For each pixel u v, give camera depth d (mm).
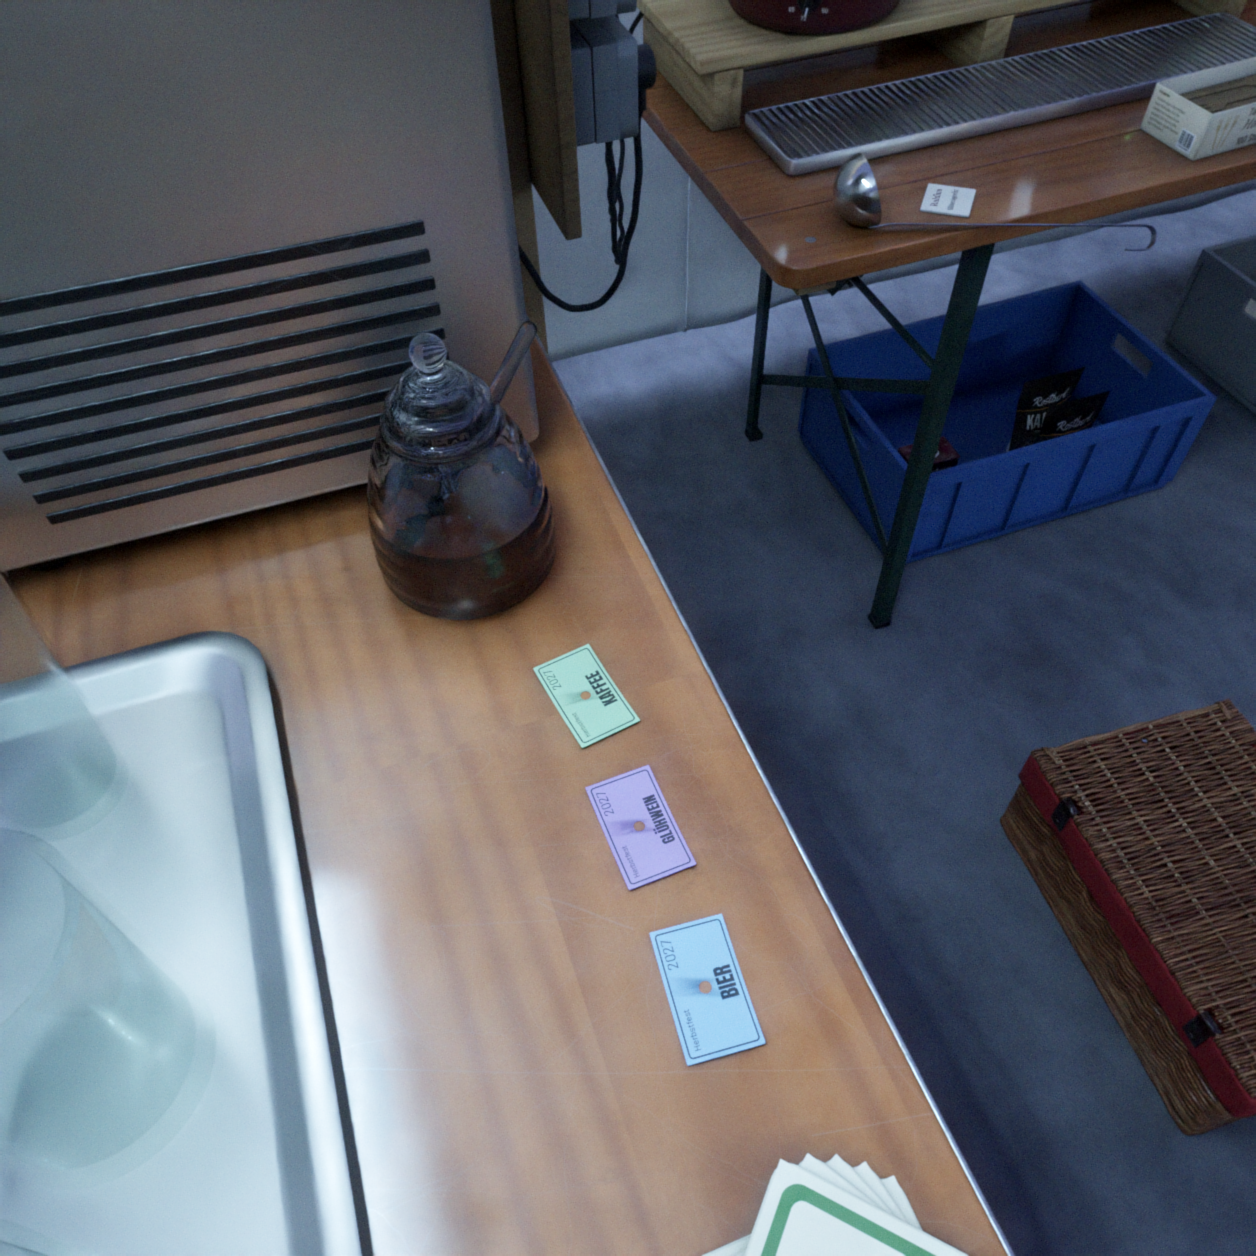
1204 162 1260
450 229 538
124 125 453
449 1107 428
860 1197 398
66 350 517
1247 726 1425
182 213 488
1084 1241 1214
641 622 591
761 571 1890
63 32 422
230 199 490
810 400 2016
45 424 540
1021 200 1218
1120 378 2023
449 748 540
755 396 2030
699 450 2105
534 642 583
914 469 1518
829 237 1179
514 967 465
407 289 553
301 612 601
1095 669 1732
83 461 563
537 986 459
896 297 2430
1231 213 2619
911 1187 407
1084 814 1351
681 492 2027
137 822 515
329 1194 397
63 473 564
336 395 588
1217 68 1298
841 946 468
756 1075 434
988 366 2147
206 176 479
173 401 556
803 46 1302
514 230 554
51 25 419
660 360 2299
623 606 599
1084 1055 1343
